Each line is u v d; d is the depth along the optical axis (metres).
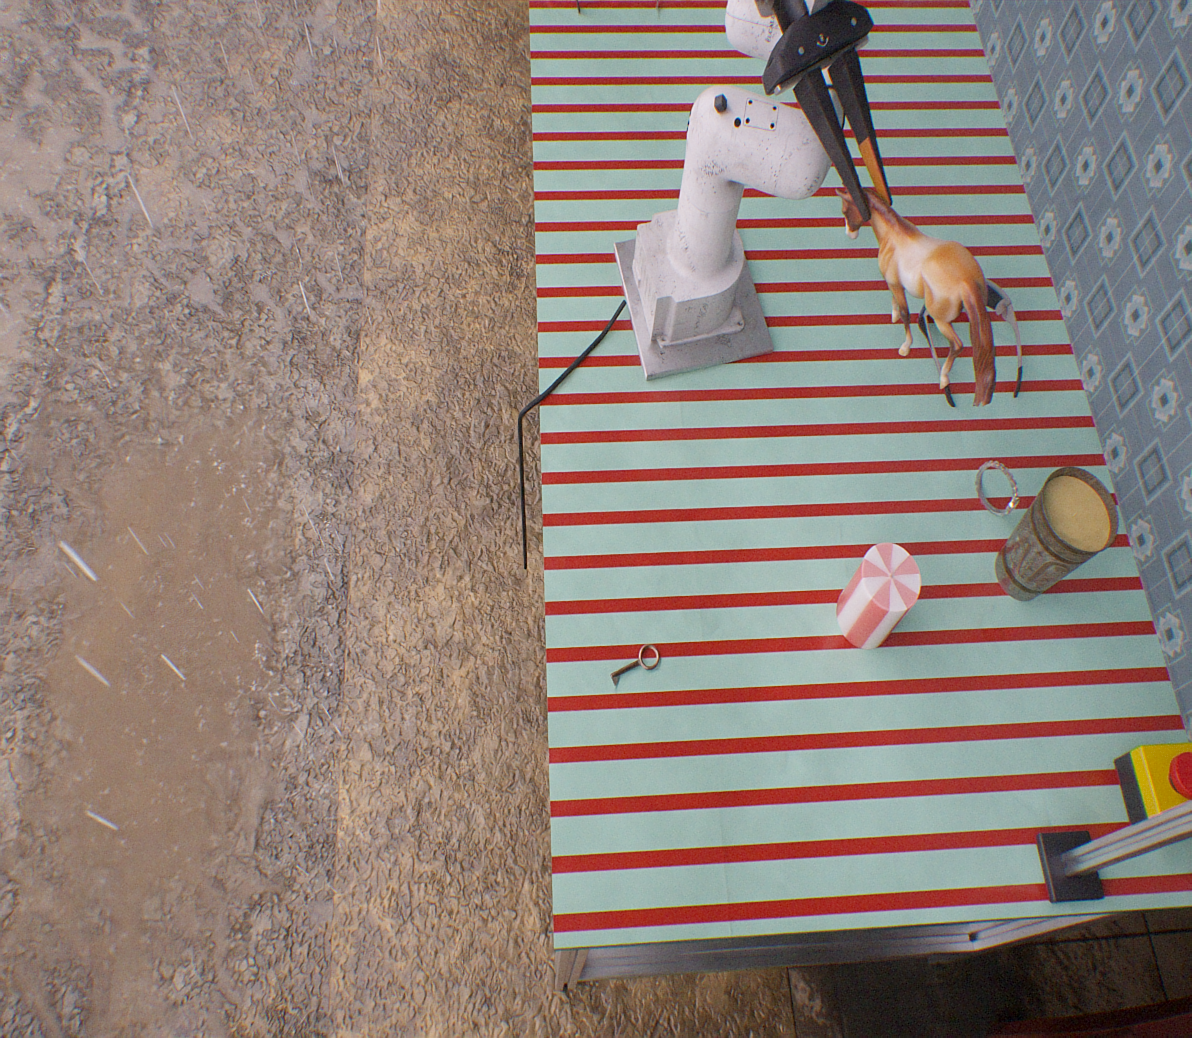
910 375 1.217
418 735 1.789
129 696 1.809
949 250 0.832
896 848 0.979
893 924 0.949
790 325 1.240
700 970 1.445
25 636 1.845
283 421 2.069
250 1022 1.596
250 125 2.401
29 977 1.613
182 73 2.462
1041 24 1.302
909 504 1.141
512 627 1.884
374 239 2.258
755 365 1.212
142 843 1.704
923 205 1.334
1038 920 1.295
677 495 1.132
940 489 1.151
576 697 1.027
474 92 2.466
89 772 1.749
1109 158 1.157
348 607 1.886
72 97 2.421
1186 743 0.982
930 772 1.012
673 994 1.631
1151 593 1.096
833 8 0.879
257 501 1.994
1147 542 1.101
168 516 1.962
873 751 1.018
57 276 2.196
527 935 1.658
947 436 1.182
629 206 1.309
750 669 1.049
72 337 2.124
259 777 1.763
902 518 1.133
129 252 2.227
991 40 1.442
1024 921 1.333
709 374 1.203
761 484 1.143
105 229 2.245
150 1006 1.602
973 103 1.420
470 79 2.484
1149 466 1.094
